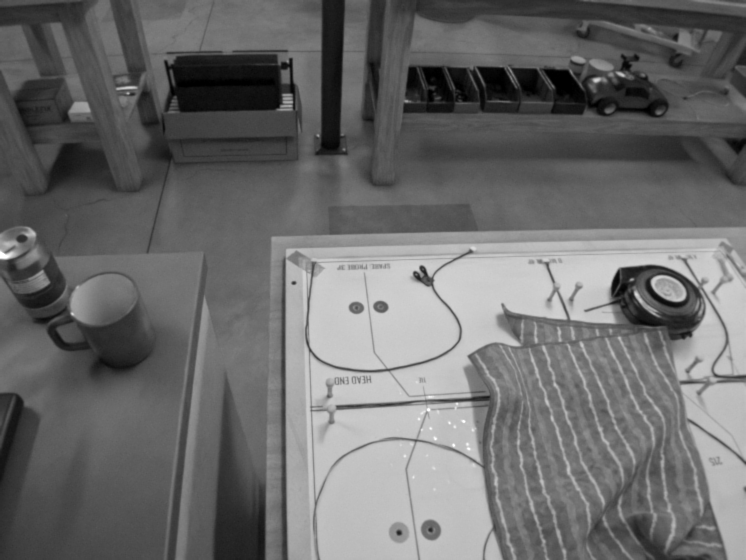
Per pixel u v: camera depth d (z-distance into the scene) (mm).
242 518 1076
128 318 584
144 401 612
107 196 2150
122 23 2119
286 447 611
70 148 2351
